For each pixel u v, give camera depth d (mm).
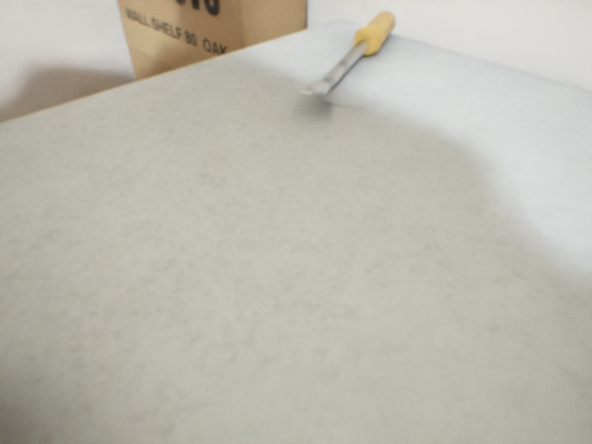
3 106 704
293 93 366
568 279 209
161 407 165
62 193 267
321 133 316
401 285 208
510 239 230
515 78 381
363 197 259
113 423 161
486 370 174
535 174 273
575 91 360
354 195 260
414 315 195
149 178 277
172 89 375
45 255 227
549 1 384
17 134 322
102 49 761
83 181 276
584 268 214
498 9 417
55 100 751
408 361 178
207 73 400
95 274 216
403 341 185
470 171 277
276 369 176
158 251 228
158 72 687
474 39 446
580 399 165
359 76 389
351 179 273
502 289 205
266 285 209
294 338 187
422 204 253
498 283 208
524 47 415
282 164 286
